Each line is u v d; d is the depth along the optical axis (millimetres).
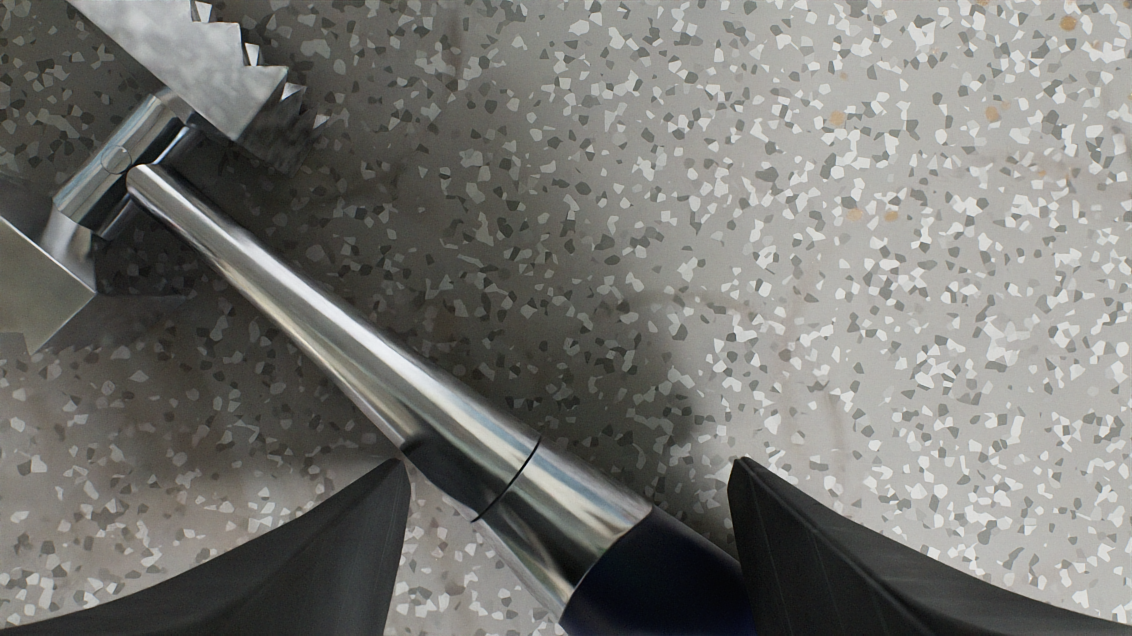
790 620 116
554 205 163
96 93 159
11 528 159
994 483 166
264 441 161
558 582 134
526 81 162
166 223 137
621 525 136
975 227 166
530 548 135
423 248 162
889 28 165
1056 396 167
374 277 161
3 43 158
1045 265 166
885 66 165
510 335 162
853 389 165
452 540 162
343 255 161
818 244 165
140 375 160
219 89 124
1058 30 166
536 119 162
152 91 132
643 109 163
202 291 160
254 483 161
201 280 160
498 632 163
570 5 162
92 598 160
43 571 160
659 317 164
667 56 163
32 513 159
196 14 126
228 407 161
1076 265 167
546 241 163
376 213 161
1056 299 167
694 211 164
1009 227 166
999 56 166
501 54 162
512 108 162
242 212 160
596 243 163
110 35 122
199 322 160
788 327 165
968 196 166
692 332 164
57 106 159
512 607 163
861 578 89
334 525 109
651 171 163
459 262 162
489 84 162
